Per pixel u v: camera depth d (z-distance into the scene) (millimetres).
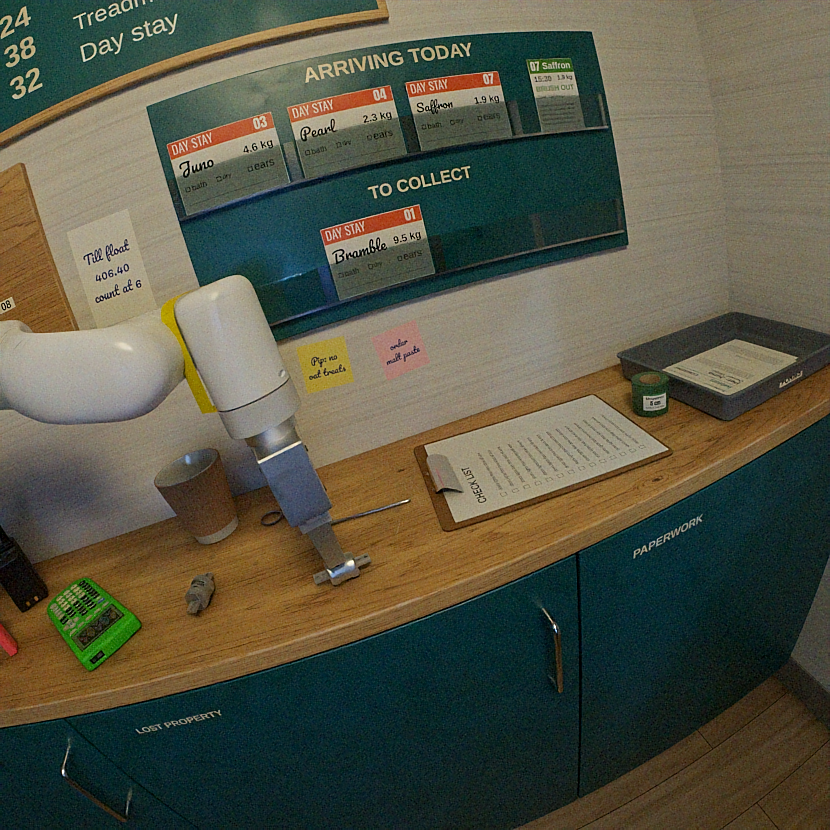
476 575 468
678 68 670
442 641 494
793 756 766
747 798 733
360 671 479
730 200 777
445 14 560
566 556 494
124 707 420
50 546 683
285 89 541
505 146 646
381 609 454
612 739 733
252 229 601
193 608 484
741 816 703
